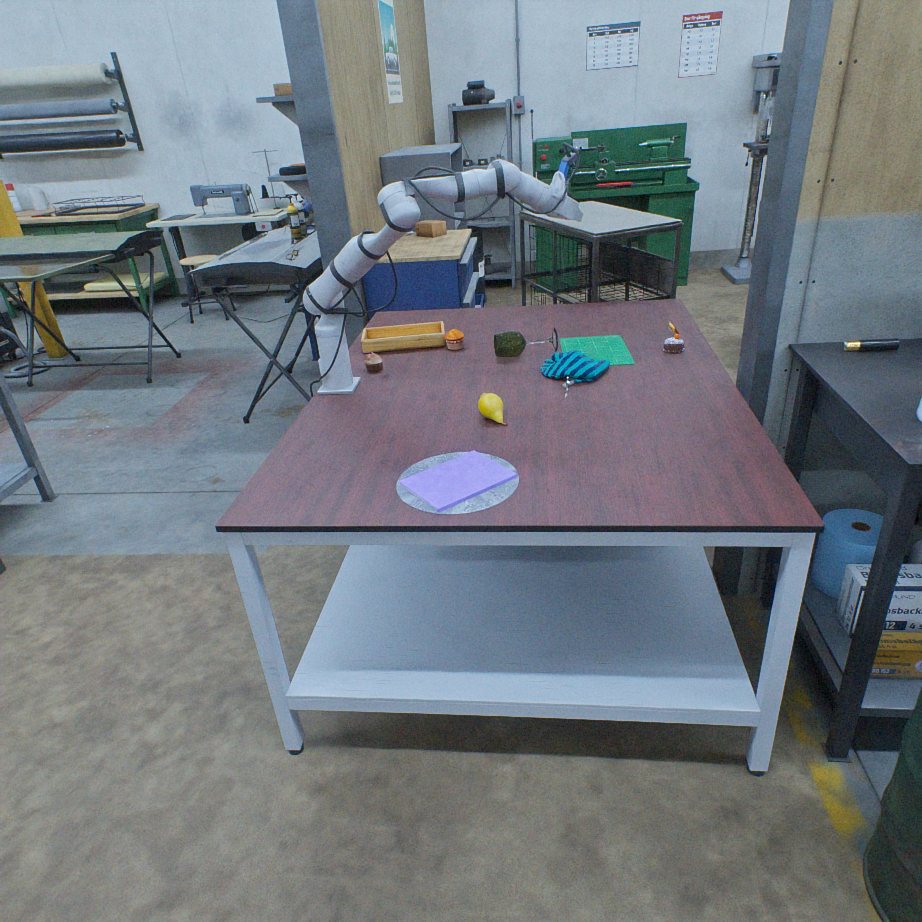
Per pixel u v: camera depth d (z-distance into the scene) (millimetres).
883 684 1746
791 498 1465
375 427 1935
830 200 1742
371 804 1758
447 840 1660
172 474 3452
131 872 1655
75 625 2471
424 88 5470
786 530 1386
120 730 2034
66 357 5270
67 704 2141
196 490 3287
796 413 1956
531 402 2011
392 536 1508
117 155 6311
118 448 3770
